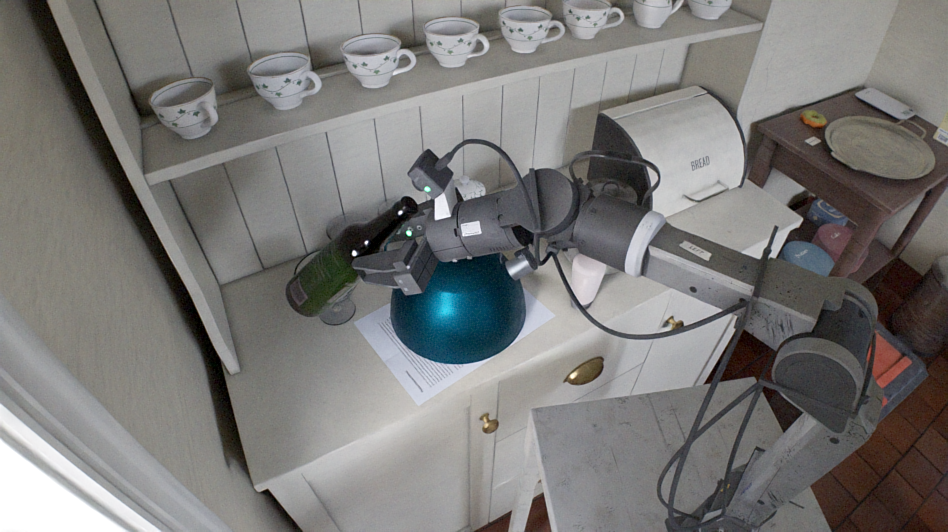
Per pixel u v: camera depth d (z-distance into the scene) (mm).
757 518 476
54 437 278
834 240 1914
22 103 424
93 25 550
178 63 698
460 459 1033
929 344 1793
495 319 825
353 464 833
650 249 404
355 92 742
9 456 251
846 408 326
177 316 813
